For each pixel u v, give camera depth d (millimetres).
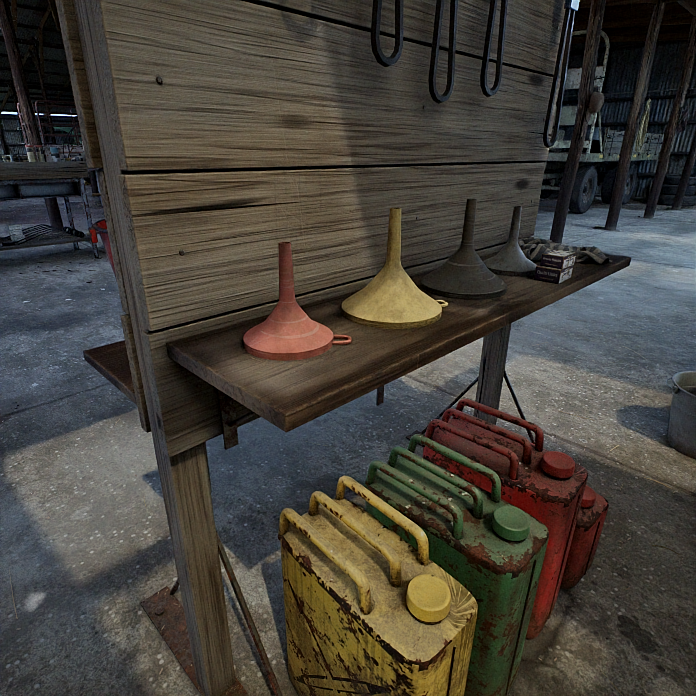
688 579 1252
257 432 1874
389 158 841
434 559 880
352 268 852
